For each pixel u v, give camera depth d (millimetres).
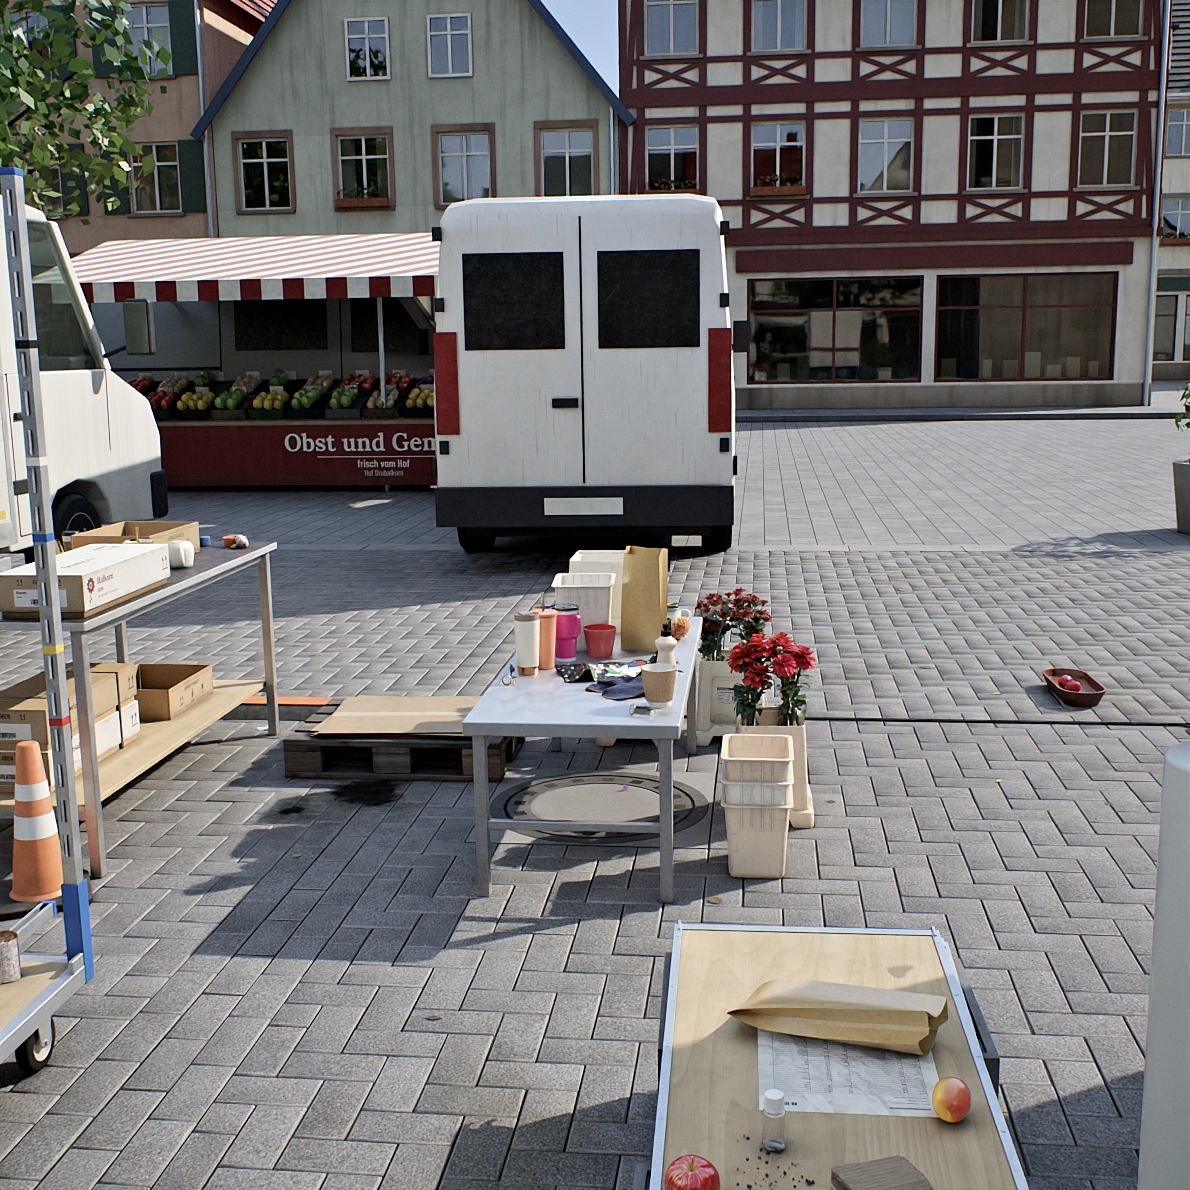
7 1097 2914
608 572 4911
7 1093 2930
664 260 8913
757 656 4491
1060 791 4759
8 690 4406
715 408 9055
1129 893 3884
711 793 4800
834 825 4464
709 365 9008
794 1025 2400
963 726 5571
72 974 3020
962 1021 2481
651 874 4087
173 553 4869
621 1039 3119
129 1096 2916
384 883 4040
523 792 4840
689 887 3977
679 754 5253
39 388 2870
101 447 8868
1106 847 4244
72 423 8492
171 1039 3152
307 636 7494
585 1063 3020
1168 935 855
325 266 13938
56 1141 2750
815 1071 2324
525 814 4613
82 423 8617
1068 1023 3160
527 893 3953
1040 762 5091
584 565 4918
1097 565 9390
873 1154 2087
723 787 4139
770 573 9300
